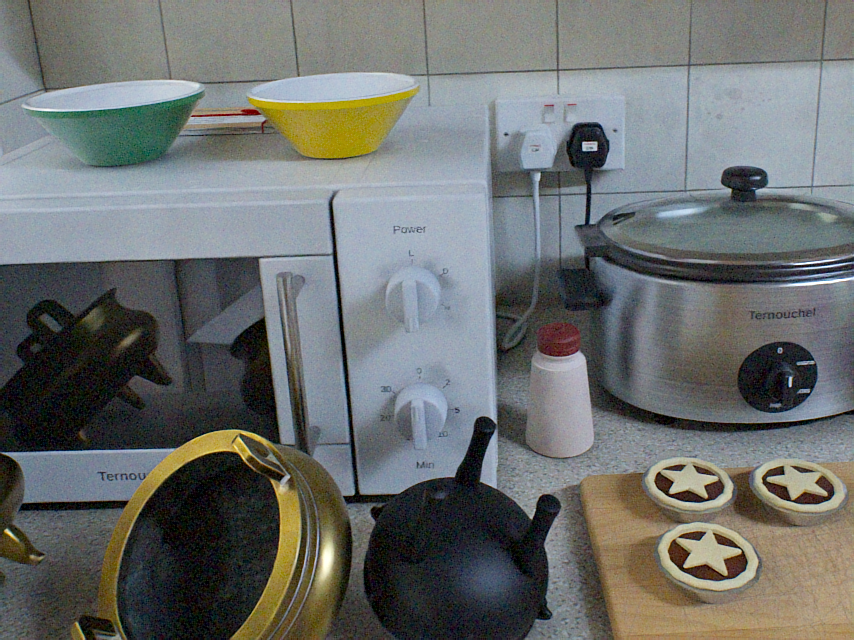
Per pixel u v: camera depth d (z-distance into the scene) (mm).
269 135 829
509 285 1071
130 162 730
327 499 534
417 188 636
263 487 601
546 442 754
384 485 687
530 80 996
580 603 590
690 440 773
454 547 535
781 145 1012
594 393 859
